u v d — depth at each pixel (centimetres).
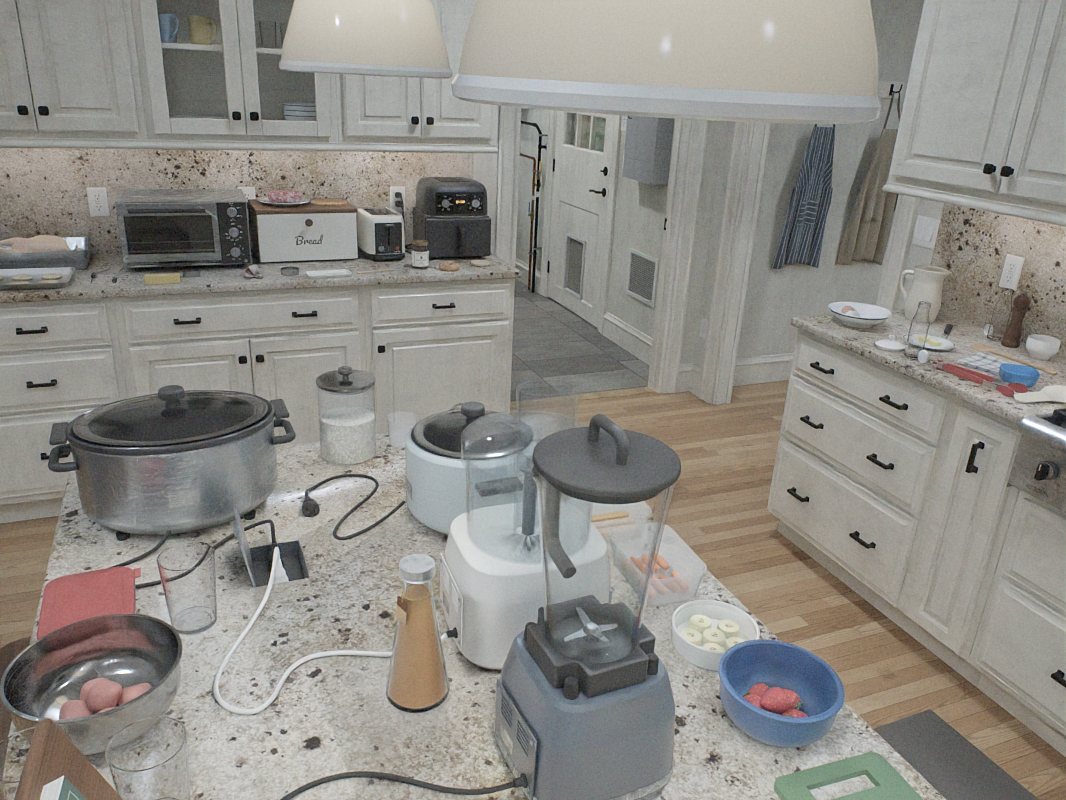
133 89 300.4
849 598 298.9
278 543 146.6
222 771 98.8
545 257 666.4
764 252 475.5
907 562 268.1
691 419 448.4
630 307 547.6
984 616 243.3
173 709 107.7
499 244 409.2
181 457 138.2
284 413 152.3
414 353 347.6
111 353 302.5
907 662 267.1
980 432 235.7
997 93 252.0
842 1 38.2
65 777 70.4
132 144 305.3
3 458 301.0
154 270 321.6
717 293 452.9
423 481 145.0
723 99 36.1
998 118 253.3
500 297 353.2
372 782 98.3
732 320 453.9
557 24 37.4
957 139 266.2
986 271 297.4
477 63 41.5
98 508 140.7
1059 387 237.5
